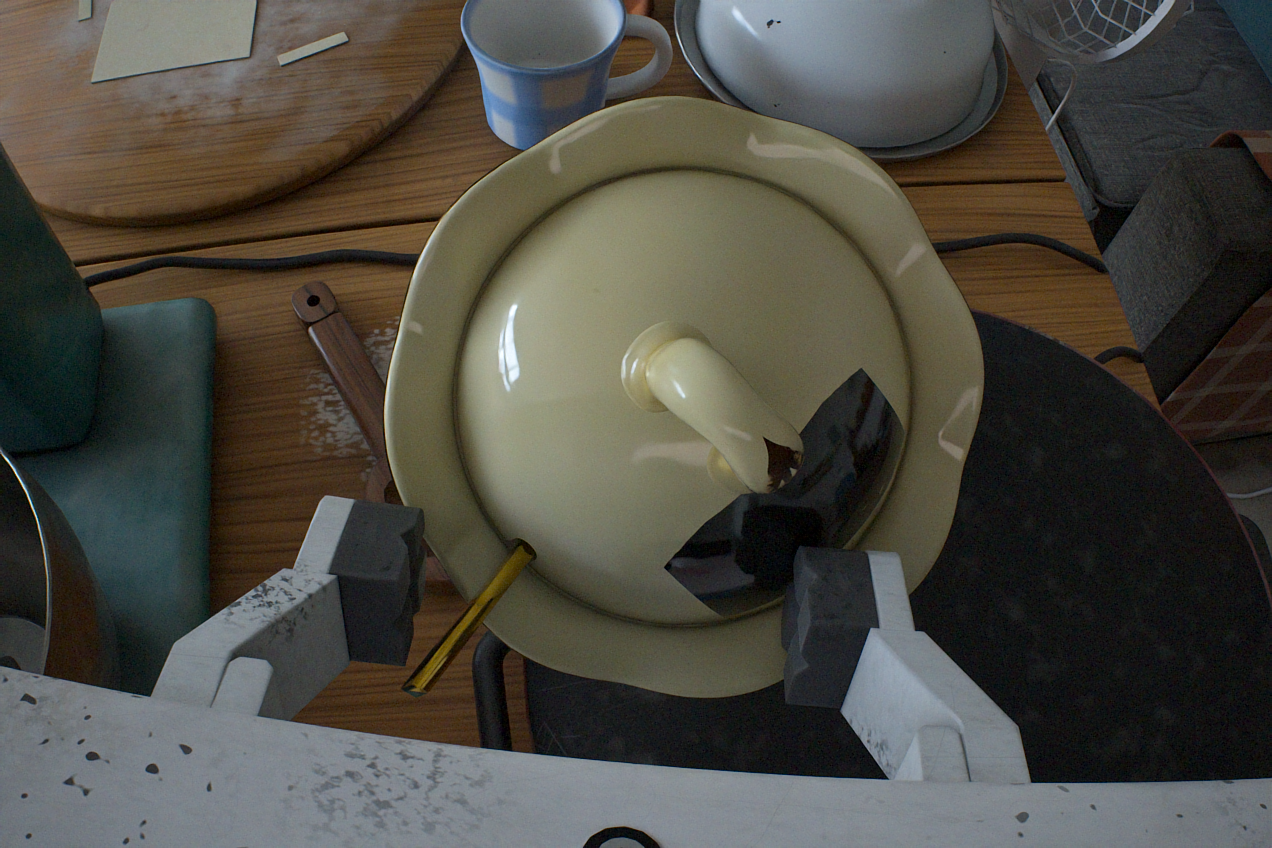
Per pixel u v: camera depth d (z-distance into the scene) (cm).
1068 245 65.5
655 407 14.4
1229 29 135.1
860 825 10.3
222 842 9.4
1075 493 48.3
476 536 16.0
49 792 9.4
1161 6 63.1
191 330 56.3
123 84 66.6
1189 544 48.5
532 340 14.9
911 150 69.7
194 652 12.1
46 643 33.7
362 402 56.6
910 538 16.4
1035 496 47.9
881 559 15.0
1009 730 12.4
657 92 70.7
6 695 10.3
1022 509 47.4
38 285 45.7
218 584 53.4
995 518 47.0
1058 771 42.0
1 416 47.3
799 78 65.9
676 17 72.7
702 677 16.2
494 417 15.2
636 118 15.3
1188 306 104.3
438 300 15.5
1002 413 50.5
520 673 52.6
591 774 10.7
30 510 44.1
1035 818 10.5
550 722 44.2
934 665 13.3
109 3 70.5
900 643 13.6
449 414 15.9
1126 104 125.3
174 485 52.1
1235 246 95.5
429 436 15.6
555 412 14.7
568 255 15.1
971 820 10.4
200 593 50.2
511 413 15.0
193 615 49.4
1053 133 124.6
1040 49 89.4
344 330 58.6
